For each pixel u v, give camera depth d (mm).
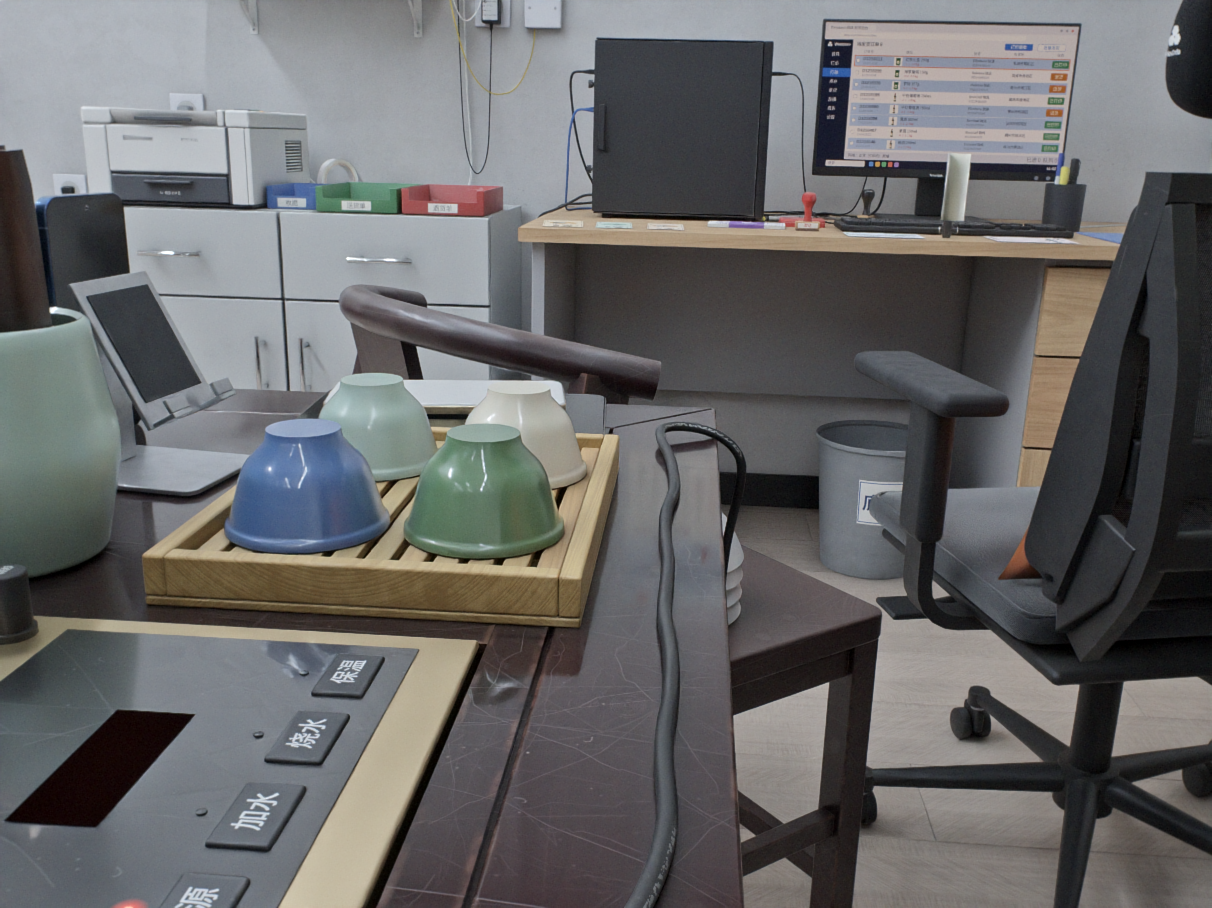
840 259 2634
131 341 595
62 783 322
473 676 432
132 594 465
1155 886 1450
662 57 2269
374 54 2680
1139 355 1013
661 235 2060
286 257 2377
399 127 2723
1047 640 1178
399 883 291
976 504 1480
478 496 468
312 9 2662
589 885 292
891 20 2372
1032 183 2650
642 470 655
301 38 2683
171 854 292
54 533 471
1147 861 1500
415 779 331
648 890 281
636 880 294
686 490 620
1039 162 2428
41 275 463
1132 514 1013
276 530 469
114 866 287
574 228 2091
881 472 2353
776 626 1143
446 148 2729
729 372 2729
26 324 460
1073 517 1090
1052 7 2541
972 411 1154
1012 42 2365
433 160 2739
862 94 2416
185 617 444
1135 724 1857
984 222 2223
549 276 2208
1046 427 2147
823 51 2398
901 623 2224
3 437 446
